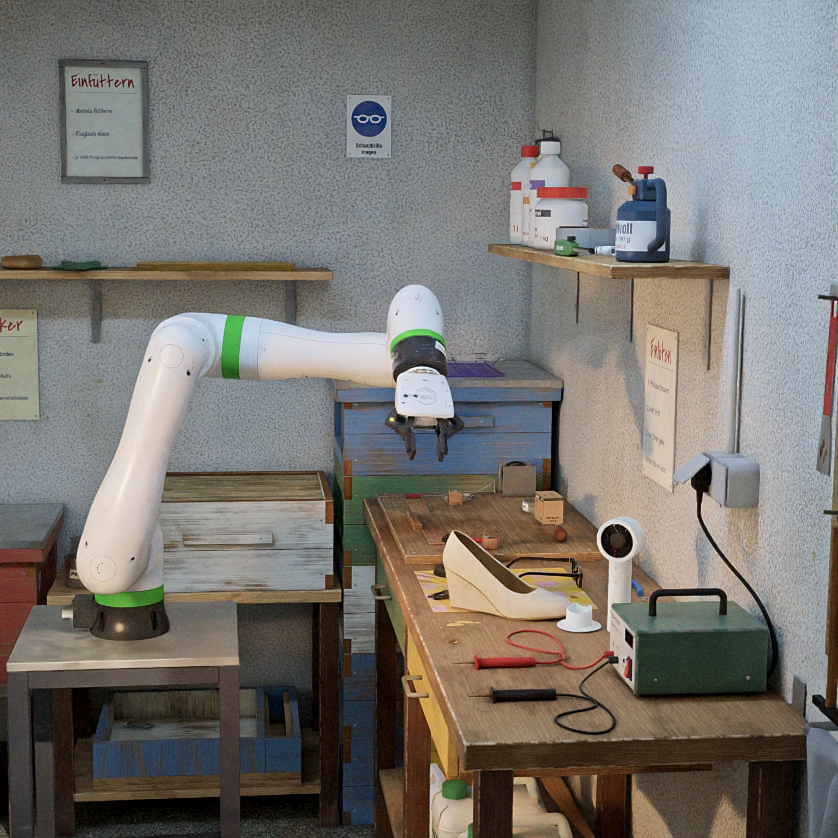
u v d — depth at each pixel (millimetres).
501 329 4173
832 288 1909
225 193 4037
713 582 2565
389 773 3723
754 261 2350
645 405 2974
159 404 2718
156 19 3954
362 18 4012
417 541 3156
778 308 2246
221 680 2847
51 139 3967
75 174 3982
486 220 4126
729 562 2359
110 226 4015
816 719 2108
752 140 2356
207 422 4118
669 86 2809
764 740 2077
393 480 3746
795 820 2191
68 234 4006
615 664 2324
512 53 4070
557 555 3064
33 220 3991
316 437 4158
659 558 2897
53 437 4077
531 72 4083
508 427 3761
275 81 4010
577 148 3578
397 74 4043
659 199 2483
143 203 4017
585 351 3509
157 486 2765
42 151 3969
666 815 2861
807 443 2135
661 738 2061
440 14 4034
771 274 2275
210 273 3825
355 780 3847
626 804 3159
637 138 3037
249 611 4206
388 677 3721
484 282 4149
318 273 3856
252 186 4042
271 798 4033
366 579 3776
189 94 3990
